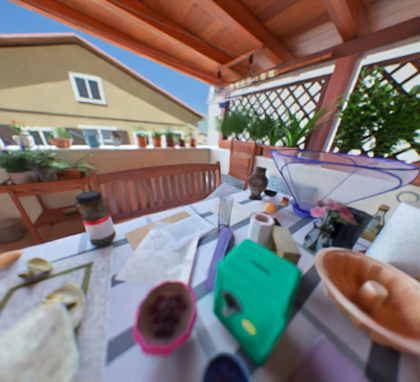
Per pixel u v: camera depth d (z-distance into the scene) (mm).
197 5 1169
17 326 285
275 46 1429
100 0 1103
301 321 332
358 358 280
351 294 393
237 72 1777
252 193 926
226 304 259
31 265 372
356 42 1117
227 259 279
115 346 278
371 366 272
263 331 231
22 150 1280
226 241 419
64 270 412
